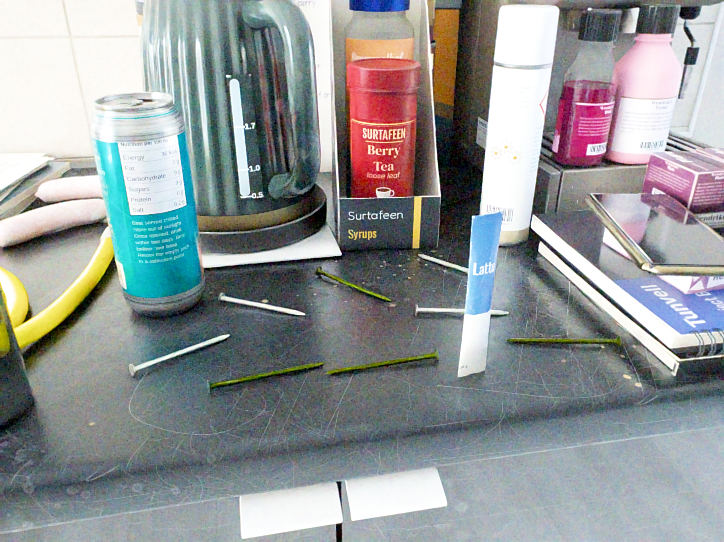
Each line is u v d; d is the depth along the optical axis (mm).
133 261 472
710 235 482
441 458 403
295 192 561
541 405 406
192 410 399
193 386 422
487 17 749
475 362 431
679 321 427
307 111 516
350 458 388
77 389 419
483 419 397
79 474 355
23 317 487
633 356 455
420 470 415
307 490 400
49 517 362
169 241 470
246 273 572
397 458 395
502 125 577
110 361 448
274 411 398
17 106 814
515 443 410
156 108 435
